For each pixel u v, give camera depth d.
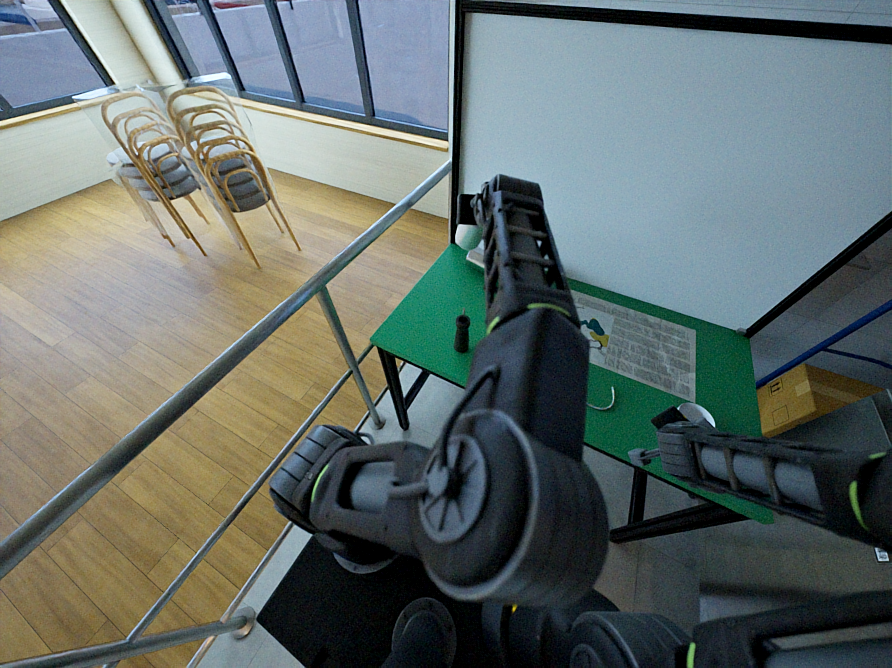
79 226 2.753
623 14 0.656
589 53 0.736
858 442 0.796
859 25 0.541
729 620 0.234
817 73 0.606
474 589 0.141
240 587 1.211
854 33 0.550
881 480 0.213
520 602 0.151
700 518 0.837
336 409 1.681
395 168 2.761
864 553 0.699
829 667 0.186
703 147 0.758
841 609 0.189
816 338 1.376
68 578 1.223
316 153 3.058
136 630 0.733
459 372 0.922
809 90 0.625
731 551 1.036
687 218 0.876
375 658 0.419
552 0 1.023
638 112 0.768
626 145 0.825
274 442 1.566
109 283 2.293
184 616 1.157
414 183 2.780
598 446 0.804
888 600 0.176
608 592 1.210
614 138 0.827
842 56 0.580
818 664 0.191
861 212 0.709
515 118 0.903
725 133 0.723
